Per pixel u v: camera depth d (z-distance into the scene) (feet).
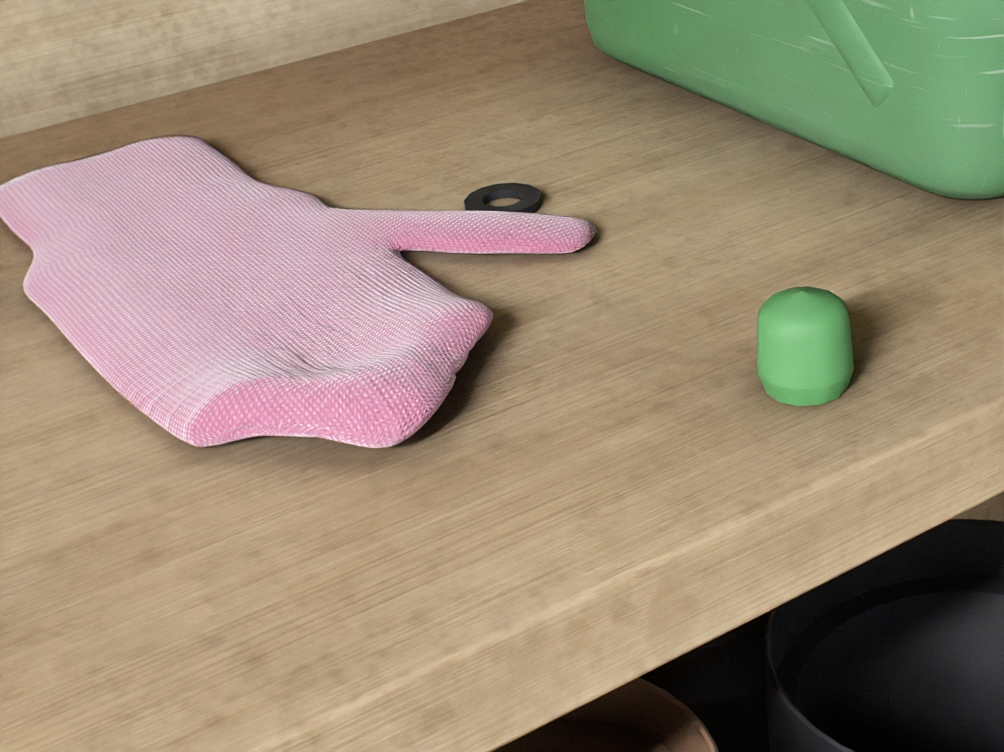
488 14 2.539
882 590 2.408
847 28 1.818
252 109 2.235
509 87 2.245
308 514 1.369
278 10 2.521
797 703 2.233
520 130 2.102
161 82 2.453
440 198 1.928
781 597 1.374
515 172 1.982
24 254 1.865
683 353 1.566
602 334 1.610
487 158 2.026
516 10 2.547
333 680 1.181
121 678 1.198
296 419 1.433
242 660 1.207
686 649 1.330
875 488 1.398
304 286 1.680
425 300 1.596
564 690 1.268
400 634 1.222
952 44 1.717
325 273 1.703
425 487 1.393
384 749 1.186
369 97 2.246
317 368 1.514
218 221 1.839
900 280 1.669
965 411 1.443
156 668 1.206
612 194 1.905
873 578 2.401
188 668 1.203
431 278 1.702
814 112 1.916
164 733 1.143
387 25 2.631
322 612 1.251
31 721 1.163
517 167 1.995
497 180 1.964
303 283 1.686
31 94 2.352
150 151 2.032
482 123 2.132
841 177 1.905
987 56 1.714
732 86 2.035
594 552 1.296
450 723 1.213
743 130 2.052
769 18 1.933
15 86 2.336
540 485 1.384
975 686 2.437
